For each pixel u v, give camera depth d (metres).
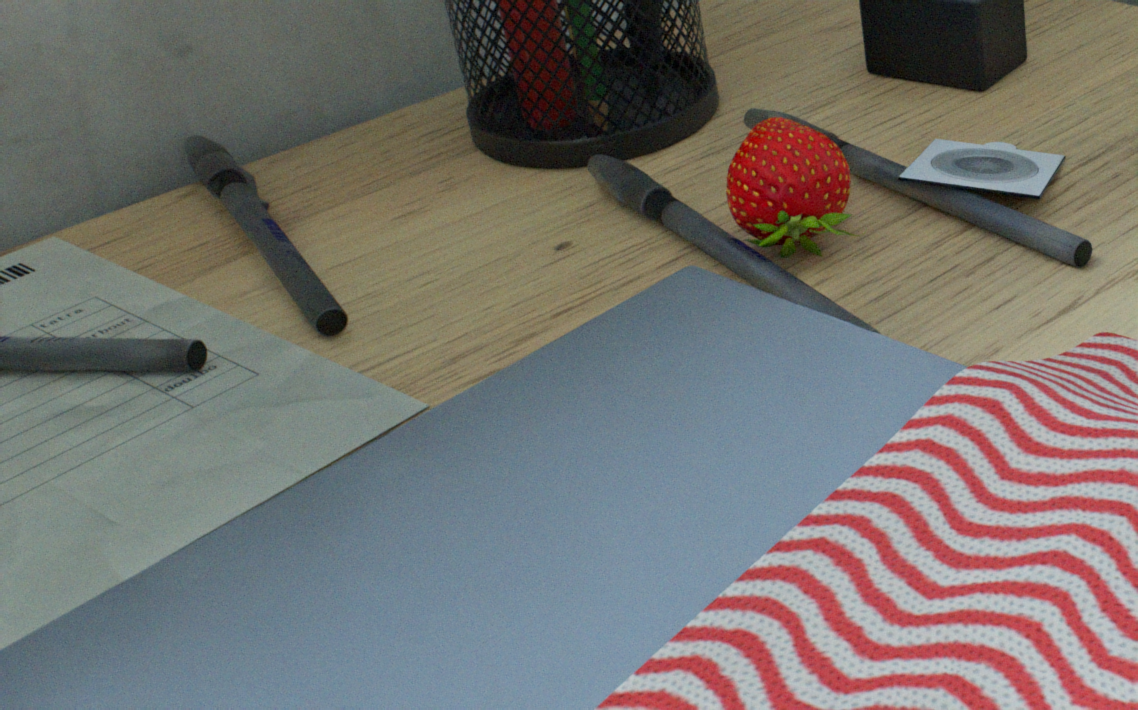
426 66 0.587
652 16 0.522
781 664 0.269
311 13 0.551
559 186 0.500
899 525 0.300
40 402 0.403
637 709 0.262
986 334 0.406
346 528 0.313
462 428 0.341
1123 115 0.524
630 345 0.367
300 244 0.474
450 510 0.316
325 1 0.553
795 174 0.431
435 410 0.348
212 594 0.298
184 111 0.528
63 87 0.499
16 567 0.345
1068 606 0.277
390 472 0.328
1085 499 0.302
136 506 0.362
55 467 0.377
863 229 0.462
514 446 0.334
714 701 0.263
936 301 0.422
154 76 0.518
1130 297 0.418
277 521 0.316
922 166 0.475
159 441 0.384
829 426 0.333
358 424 0.385
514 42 0.513
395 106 0.582
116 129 0.514
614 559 0.299
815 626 0.277
